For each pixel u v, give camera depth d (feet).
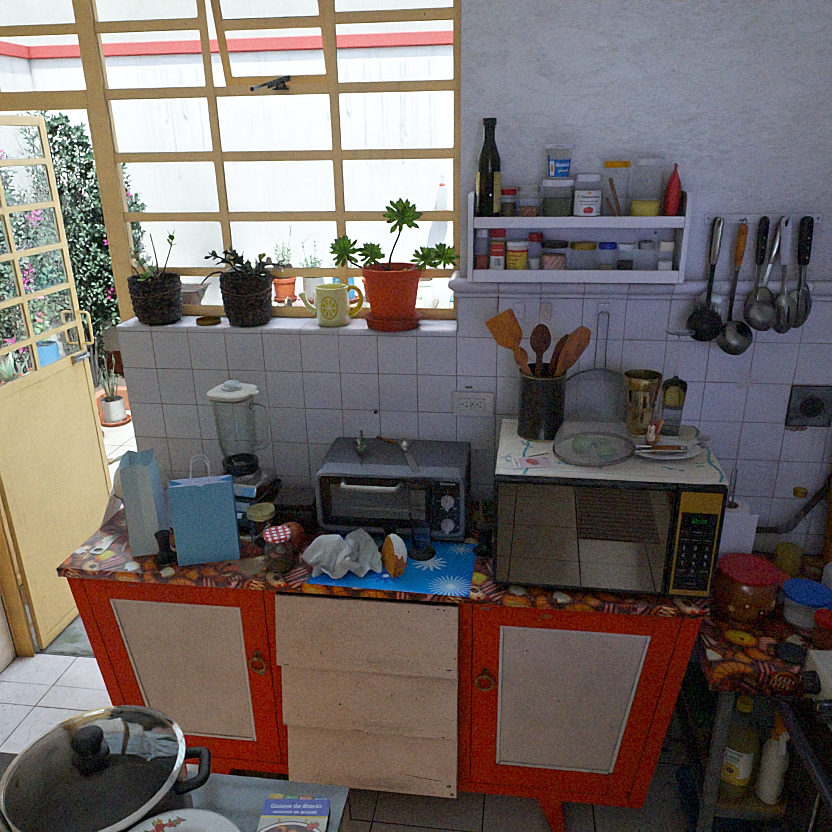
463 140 5.943
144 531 6.145
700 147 5.730
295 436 7.093
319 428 7.027
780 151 5.665
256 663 6.173
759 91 5.538
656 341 6.298
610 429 5.831
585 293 6.217
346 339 6.666
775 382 6.288
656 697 5.754
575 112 5.759
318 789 3.843
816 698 4.730
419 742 6.167
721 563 5.868
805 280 5.842
